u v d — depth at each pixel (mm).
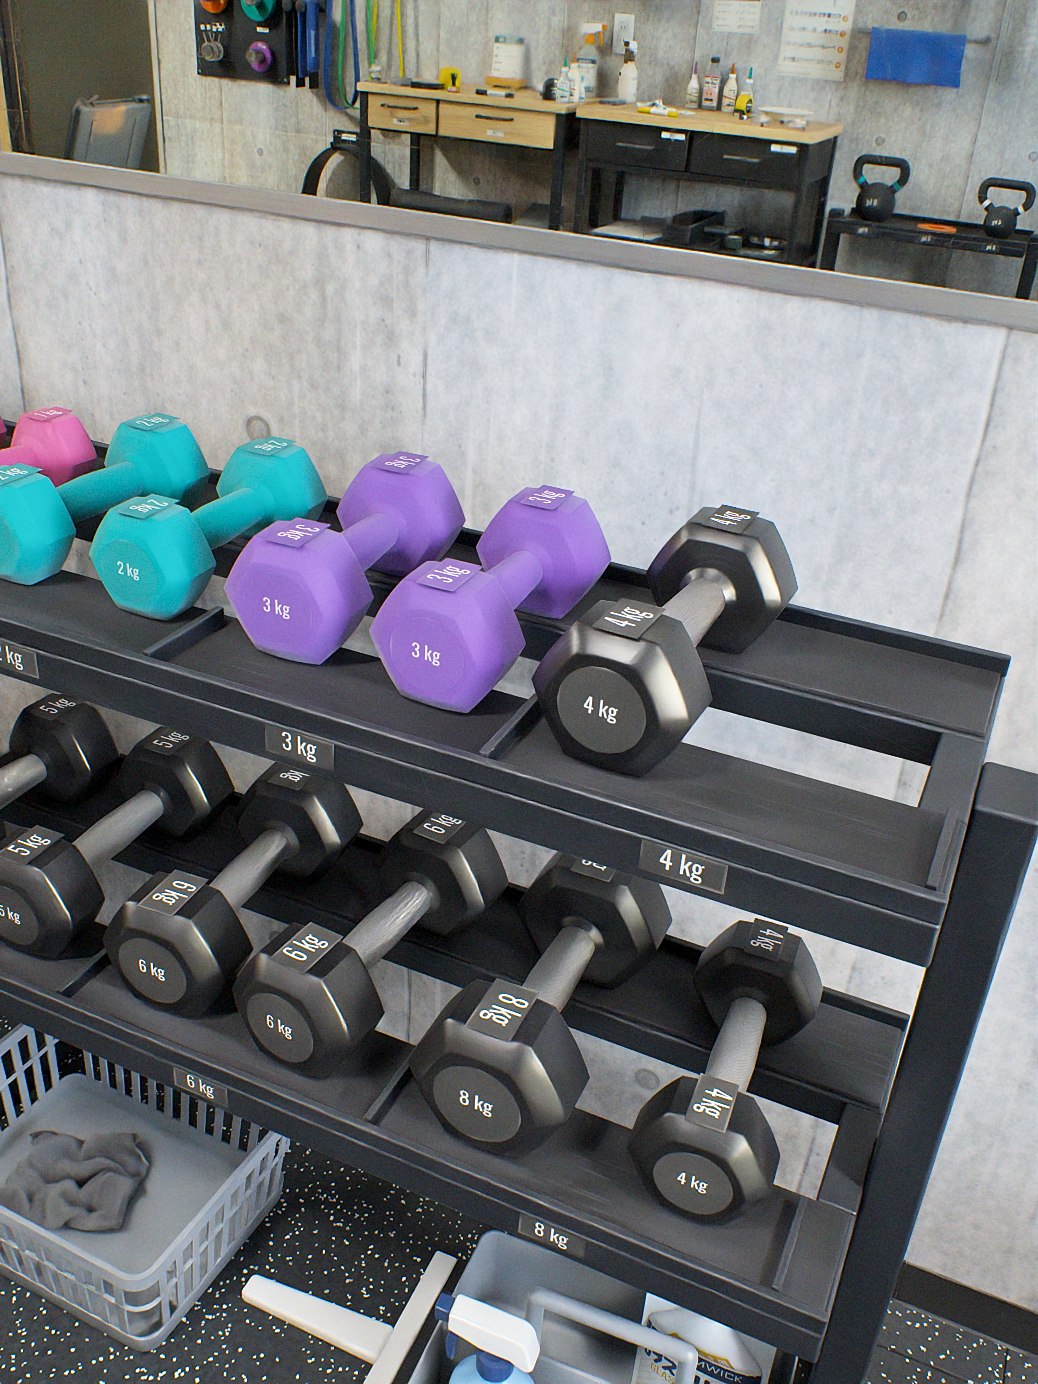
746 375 1016
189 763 1192
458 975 1127
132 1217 1398
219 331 1203
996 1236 1284
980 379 946
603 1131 961
